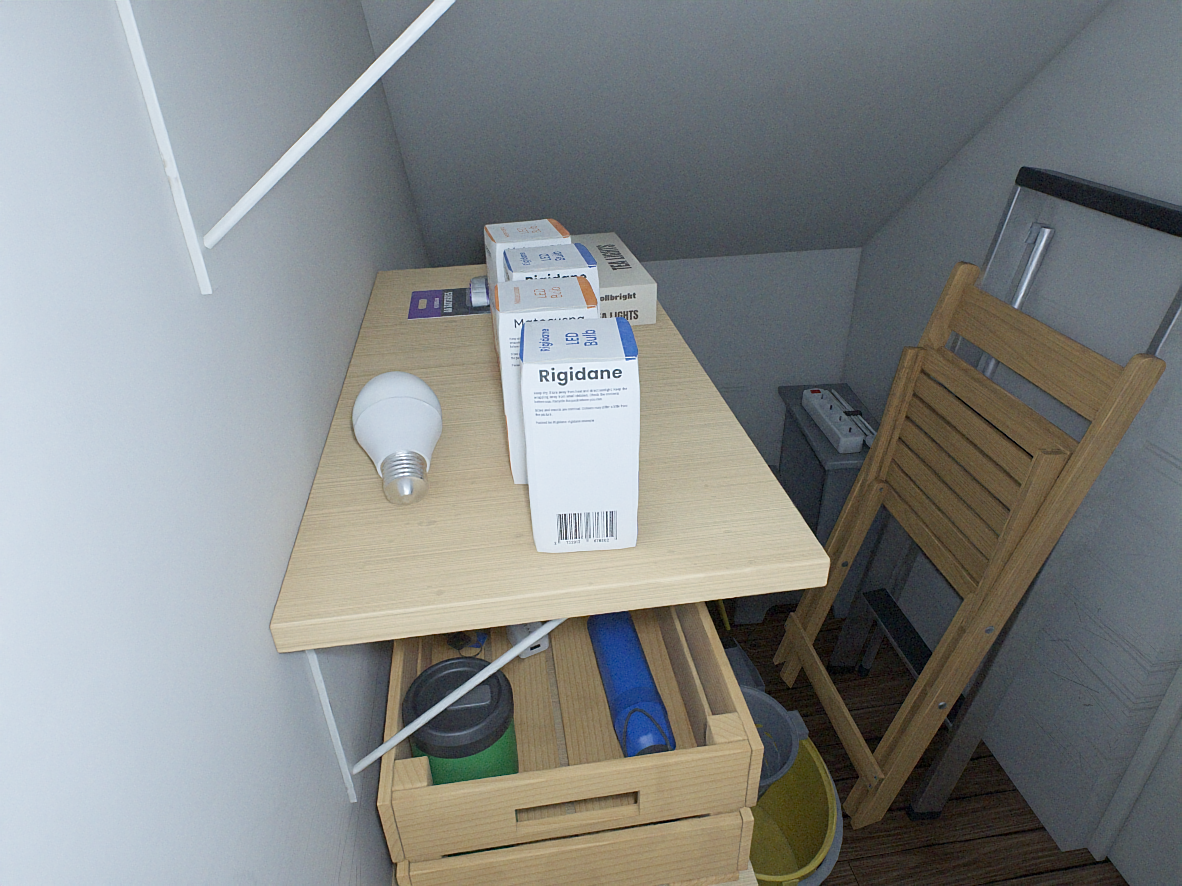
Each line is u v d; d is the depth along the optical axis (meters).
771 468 2.168
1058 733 1.422
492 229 0.593
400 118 1.233
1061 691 1.403
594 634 0.811
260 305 0.425
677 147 1.413
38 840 0.194
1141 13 1.104
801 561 0.420
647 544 0.436
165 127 0.305
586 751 0.726
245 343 0.393
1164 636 1.167
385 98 1.164
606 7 1.045
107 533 0.241
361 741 0.574
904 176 1.627
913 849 1.453
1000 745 1.601
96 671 0.227
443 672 0.593
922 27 1.161
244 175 0.419
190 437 0.312
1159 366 1.005
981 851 1.447
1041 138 1.321
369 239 0.860
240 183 0.411
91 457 0.236
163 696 0.268
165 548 0.280
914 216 1.730
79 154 0.246
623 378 0.378
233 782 0.323
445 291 0.826
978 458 1.270
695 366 0.645
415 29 0.307
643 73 1.192
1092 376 1.100
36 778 0.195
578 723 0.755
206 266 0.335
